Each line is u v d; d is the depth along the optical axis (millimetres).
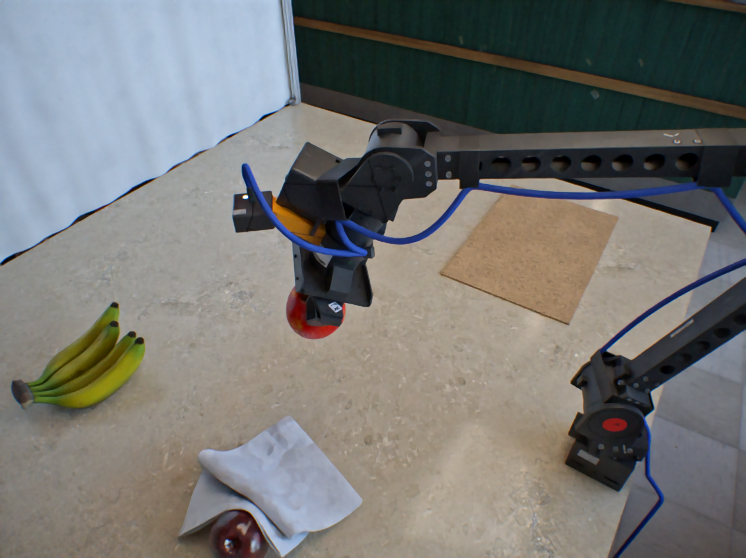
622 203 1316
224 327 1017
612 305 1048
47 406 884
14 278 1132
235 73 1535
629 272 1121
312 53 3351
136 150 1366
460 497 760
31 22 1040
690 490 1641
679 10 2152
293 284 1107
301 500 744
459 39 2763
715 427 1808
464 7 2650
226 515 674
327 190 530
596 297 1066
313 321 613
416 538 717
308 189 540
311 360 954
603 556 694
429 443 826
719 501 1611
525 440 827
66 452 819
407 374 928
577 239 1202
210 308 1056
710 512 1586
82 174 1262
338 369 938
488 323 1017
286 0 1559
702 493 1632
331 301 603
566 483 773
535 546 706
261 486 720
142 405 885
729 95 2224
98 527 731
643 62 2341
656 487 754
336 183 520
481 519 735
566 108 2656
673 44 2235
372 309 1049
